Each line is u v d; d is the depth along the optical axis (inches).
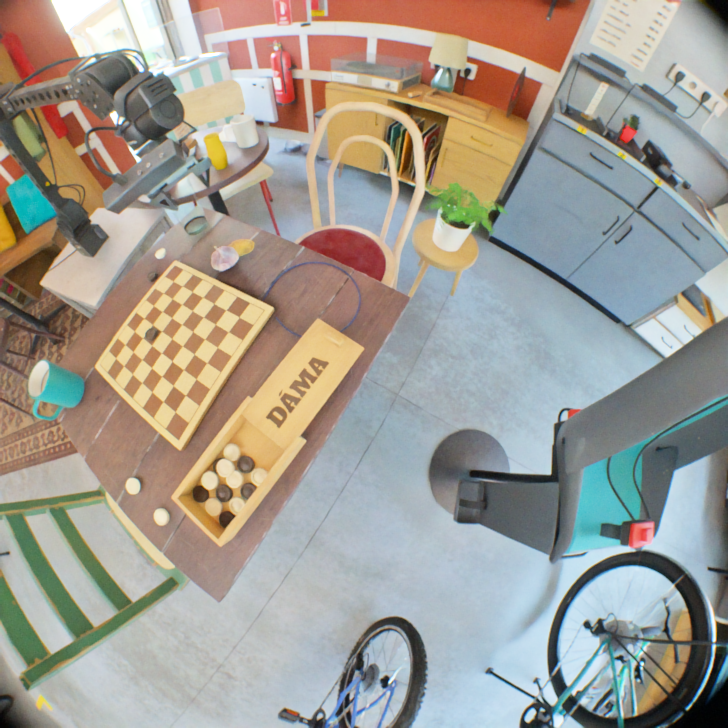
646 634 17.28
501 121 38.60
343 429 43.84
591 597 28.93
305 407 14.72
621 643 13.65
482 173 45.78
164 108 8.86
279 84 56.38
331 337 15.66
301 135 77.02
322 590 33.57
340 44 44.52
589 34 18.87
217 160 25.43
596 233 39.25
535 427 43.22
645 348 49.50
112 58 6.50
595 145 27.35
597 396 45.05
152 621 28.76
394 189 28.72
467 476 39.77
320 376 15.41
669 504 33.65
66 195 45.79
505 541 35.70
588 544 13.36
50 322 52.40
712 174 19.97
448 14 29.37
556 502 15.40
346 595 33.25
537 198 42.50
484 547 35.59
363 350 17.81
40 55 20.11
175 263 20.44
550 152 34.07
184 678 24.42
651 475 13.91
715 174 19.43
